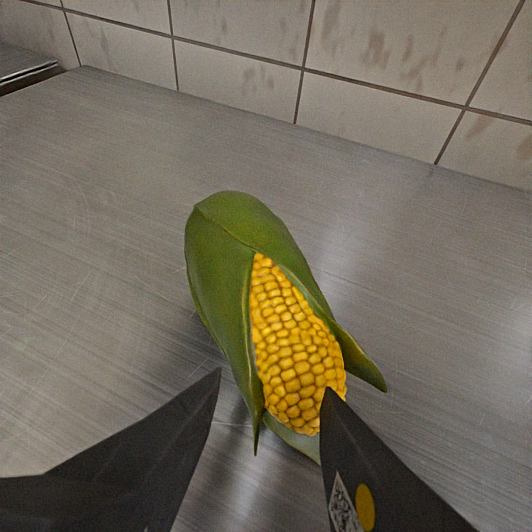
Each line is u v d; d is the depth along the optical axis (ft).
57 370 0.557
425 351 0.626
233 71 1.136
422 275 0.748
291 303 0.440
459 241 0.830
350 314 0.668
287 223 0.828
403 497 0.211
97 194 0.853
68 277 0.680
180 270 0.711
